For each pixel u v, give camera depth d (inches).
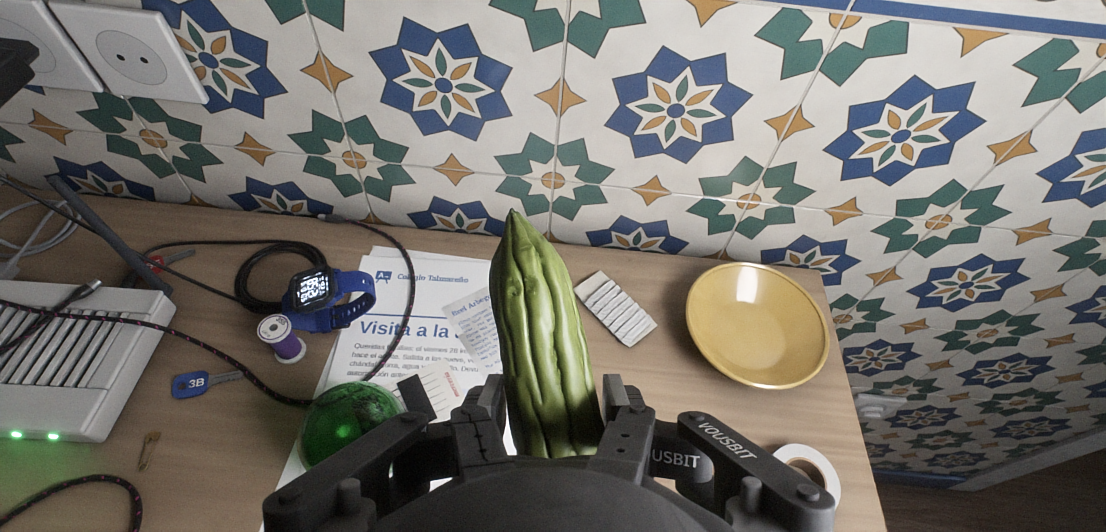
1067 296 25.10
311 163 21.34
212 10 16.28
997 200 20.45
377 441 6.05
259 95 18.77
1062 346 28.75
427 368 19.41
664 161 20.02
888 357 31.01
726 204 21.66
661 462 6.68
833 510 4.79
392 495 6.33
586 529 2.86
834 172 19.88
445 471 6.67
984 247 22.69
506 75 17.47
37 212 22.13
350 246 22.41
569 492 3.21
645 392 19.66
